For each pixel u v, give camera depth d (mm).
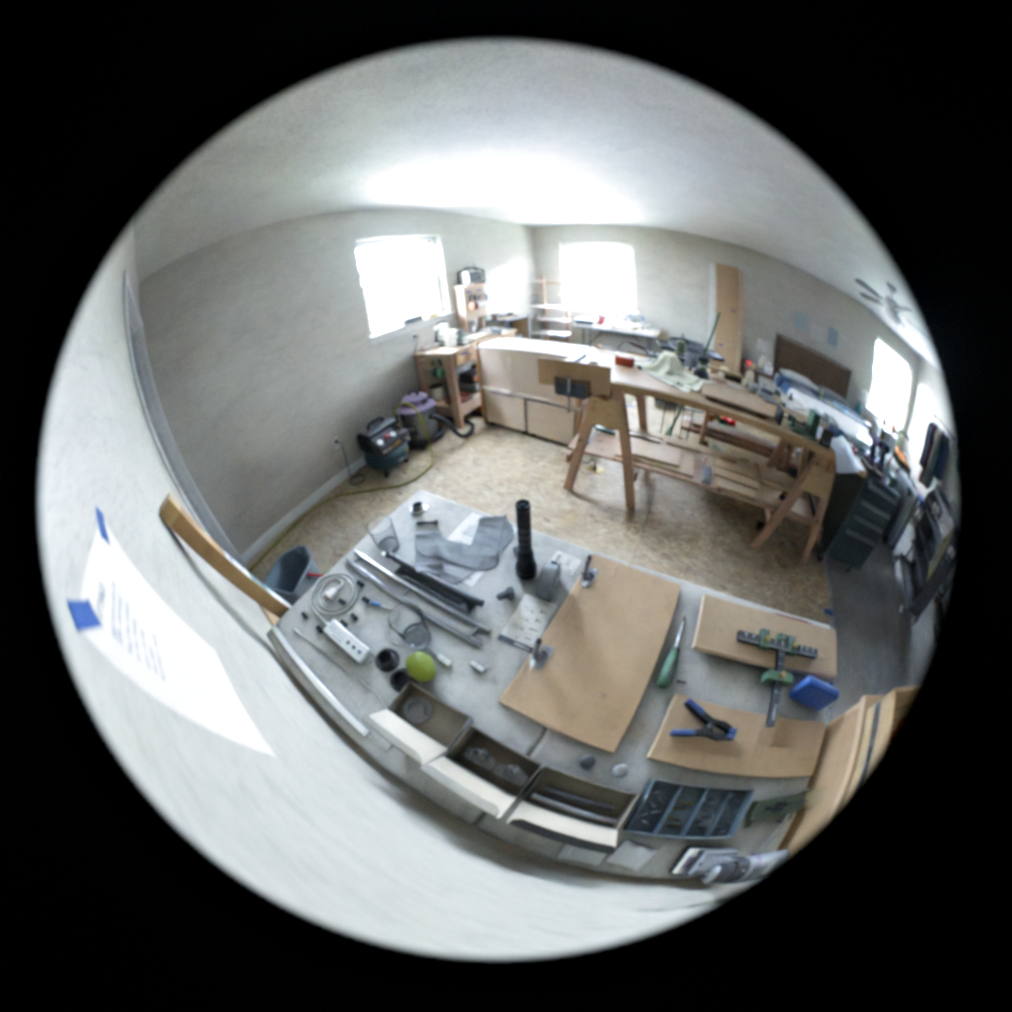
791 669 403
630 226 2940
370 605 766
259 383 1690
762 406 1219
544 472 2439
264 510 2015
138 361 677
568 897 115
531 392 2590
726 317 2963
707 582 1483
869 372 1577
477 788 344
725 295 2785
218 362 1326
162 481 527
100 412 134
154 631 143
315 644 663
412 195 1633
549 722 493
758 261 2123
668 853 193
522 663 621
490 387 2859
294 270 1511
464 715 531
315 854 71
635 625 635
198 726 110
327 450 2430
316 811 144
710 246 2467
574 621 669
